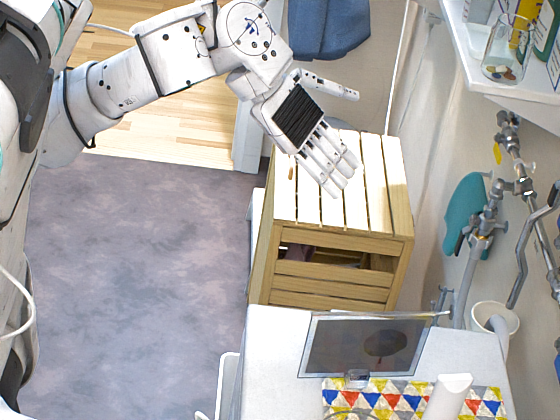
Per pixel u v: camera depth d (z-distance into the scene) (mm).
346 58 2891
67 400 2359
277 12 2797
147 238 2879
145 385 2423
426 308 2234
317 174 1259
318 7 2595
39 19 737
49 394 2368
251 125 3070
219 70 1206
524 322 1531
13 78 795
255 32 1160
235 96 3586
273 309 1408
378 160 2229
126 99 1183
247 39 1152
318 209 2053
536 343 1461
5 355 1101
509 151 1610
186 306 2664
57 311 2600
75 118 1217
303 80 1263
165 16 1113
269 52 1169
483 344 1391
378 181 2160
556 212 1438
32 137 849
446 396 1146
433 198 2293
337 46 2659
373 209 2074
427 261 2282
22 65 816
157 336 2563
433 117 2385
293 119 1233
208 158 3232
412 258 2454
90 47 3788
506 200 1705
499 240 1722
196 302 2681
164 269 2776
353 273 2101
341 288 2133
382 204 2092
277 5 2782
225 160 3233
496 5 1547
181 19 1123
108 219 2933
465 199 1750
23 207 963
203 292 2716
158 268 2777
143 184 3091
